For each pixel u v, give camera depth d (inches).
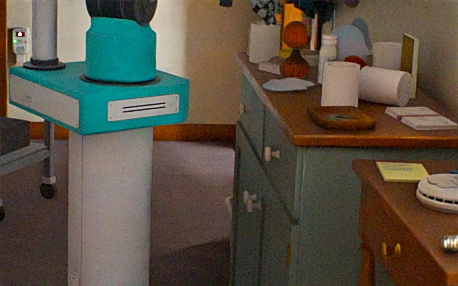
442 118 93.47
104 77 86.65
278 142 98.13
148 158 89.26
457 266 62.86
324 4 153.65
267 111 104.41
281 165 96.45
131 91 85.19
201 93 211.50
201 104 212.03
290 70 107.70
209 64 210.27
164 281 143.00
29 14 204.18
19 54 204.59
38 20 90.79
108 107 84.16
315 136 87.63
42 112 87.93
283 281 93.40
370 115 95.22
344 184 89.51
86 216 88.61
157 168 193.79
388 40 123.15
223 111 212.86
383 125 91.82
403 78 98.24
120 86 86.24
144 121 86.50
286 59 108.46
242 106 114.27
